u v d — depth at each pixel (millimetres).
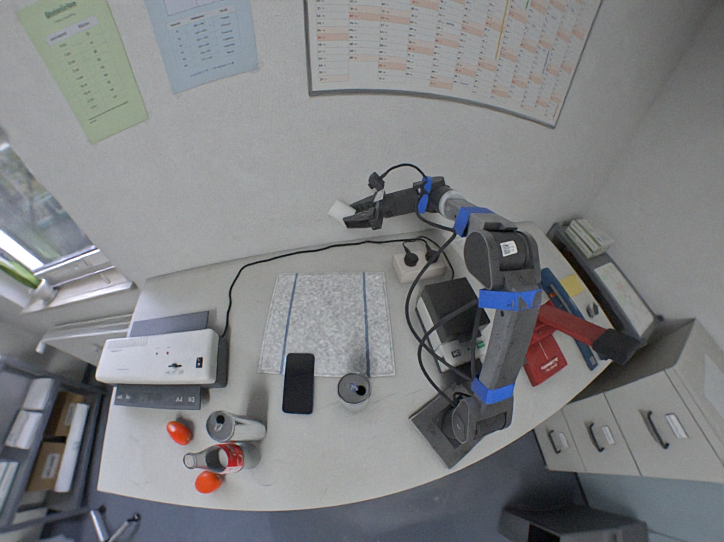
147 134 325
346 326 566
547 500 684
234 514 694
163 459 298
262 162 498
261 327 558
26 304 465
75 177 289
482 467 911
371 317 584
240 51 277
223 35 239
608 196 811
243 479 314
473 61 366
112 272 653
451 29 302
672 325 500
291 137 470
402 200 473
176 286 629
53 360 714
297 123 446
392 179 631
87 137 247
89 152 273
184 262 660
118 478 231
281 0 219
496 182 707
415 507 795
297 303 605
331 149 521
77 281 605
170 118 326
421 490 861
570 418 721
